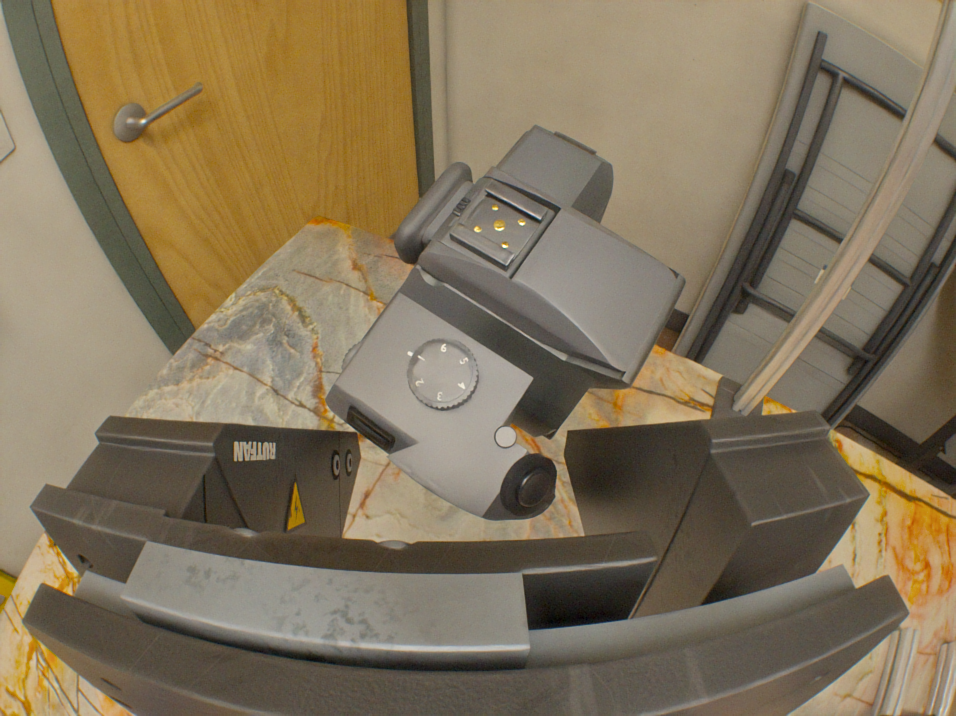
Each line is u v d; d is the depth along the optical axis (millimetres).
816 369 1045
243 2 581
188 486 51
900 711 197
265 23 654
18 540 530
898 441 1209
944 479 1122
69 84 382
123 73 467
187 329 849
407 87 1144
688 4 760
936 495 364
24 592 290
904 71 472
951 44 97
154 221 678
